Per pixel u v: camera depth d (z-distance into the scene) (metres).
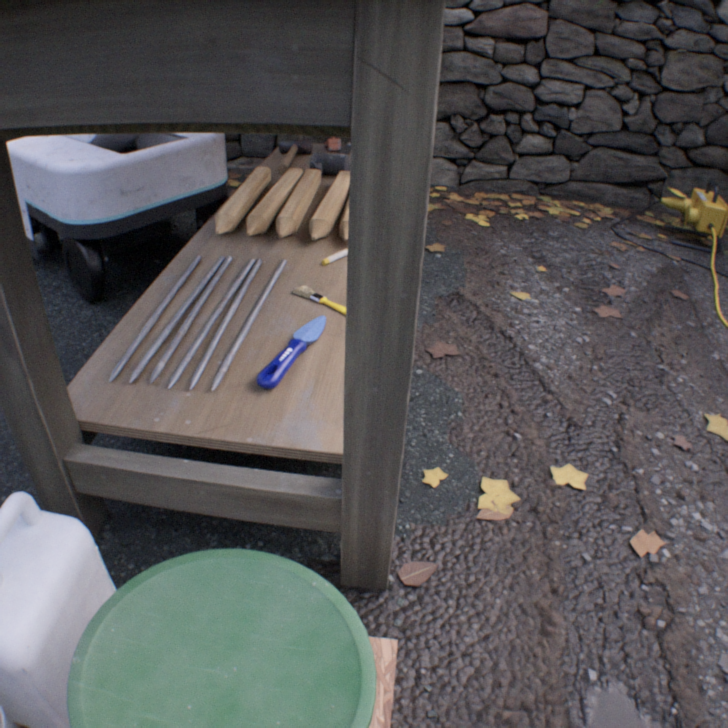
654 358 1.375
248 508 0.774
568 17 1.970
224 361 0.922
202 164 1.485
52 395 0.730
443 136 2.274
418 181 0.494
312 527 0.782
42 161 1.310
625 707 0.676
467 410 1.183
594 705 0.682
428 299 1.555
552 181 2.302
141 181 1.363
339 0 0.422
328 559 0.875
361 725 0.433
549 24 1.997
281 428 0.817
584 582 0.848
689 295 1.679
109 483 0.782
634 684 0.703
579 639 0.766
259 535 0.905
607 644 0.758
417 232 0.521
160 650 0.477
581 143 2.210
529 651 0.752
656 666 0.724
